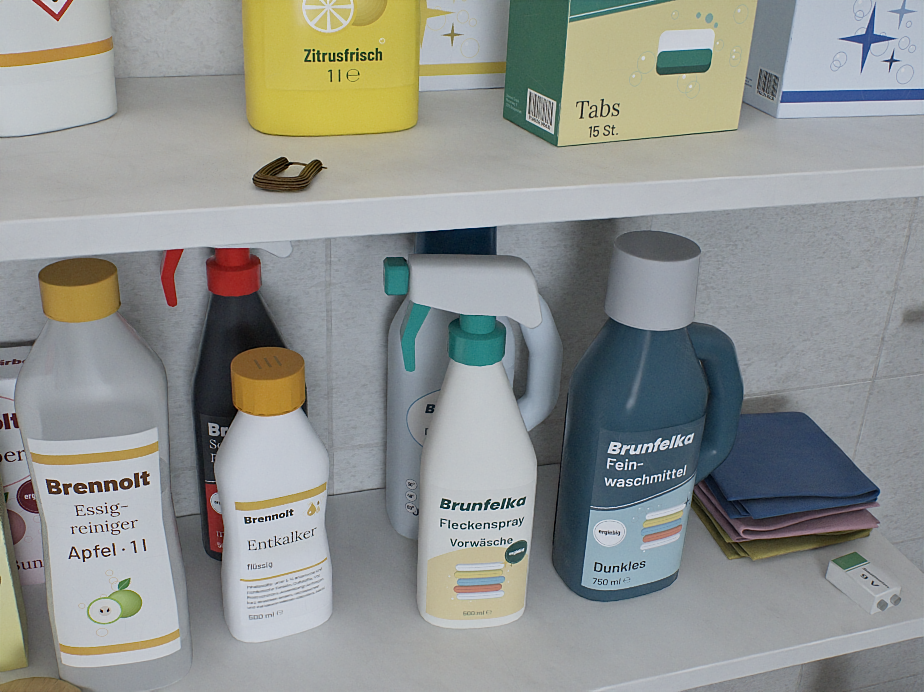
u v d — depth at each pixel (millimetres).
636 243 666
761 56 649
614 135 575
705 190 530
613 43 550
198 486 750
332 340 784
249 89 559
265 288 750
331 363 793
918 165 566
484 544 679
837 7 617
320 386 798
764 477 808
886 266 919
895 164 565
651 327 660
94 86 556
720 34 577
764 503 782
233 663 673
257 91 551
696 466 723
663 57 567
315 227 474
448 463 655
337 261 758
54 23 526
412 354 634
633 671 683
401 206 483
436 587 696
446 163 528
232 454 635
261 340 699
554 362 779
